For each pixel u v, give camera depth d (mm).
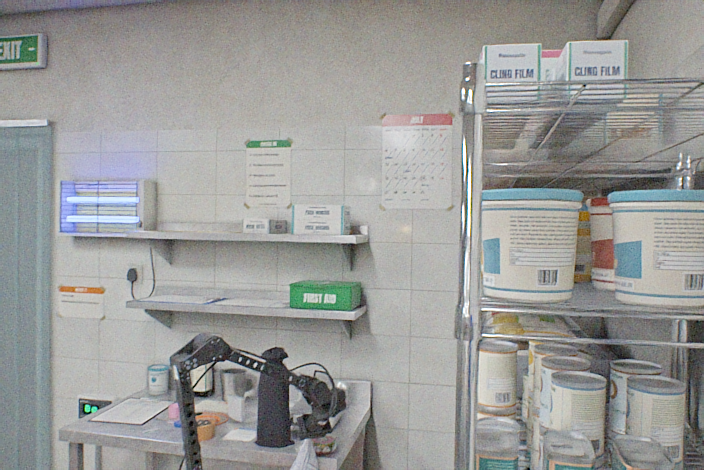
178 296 2734
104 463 2894
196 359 1554
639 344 637
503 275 730
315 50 2649
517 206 713
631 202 701
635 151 1219
